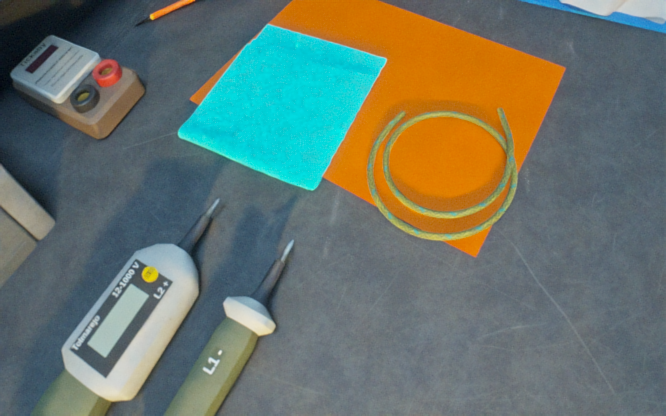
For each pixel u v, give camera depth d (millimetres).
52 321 332
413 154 425
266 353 315
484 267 347
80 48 501
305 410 285
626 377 275
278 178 414
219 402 279
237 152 430
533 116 440
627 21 511
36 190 422
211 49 542
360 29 543
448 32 528
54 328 328
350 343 317
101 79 465
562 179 392
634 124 421
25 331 325
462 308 327
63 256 374
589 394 271
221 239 381
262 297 327
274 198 406
